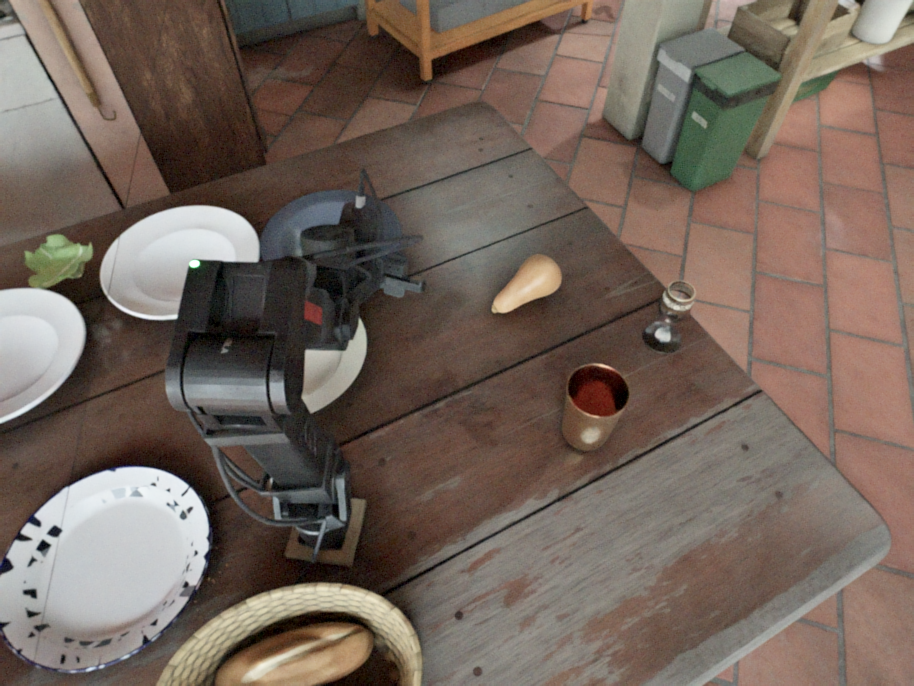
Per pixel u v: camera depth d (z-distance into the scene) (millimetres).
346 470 713
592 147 2499
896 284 2103
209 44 1949
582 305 1021
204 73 2004
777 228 2247
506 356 960
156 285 1016
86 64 1817
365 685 694
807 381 1870
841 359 1919
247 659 677
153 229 1056
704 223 2259
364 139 1263
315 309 612
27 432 874
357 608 708
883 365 1908
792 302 2047
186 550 780
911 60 2904
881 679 1411
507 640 729
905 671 1421
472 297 1027
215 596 753
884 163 2472
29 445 863
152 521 803
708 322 1995
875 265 2148
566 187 1188
